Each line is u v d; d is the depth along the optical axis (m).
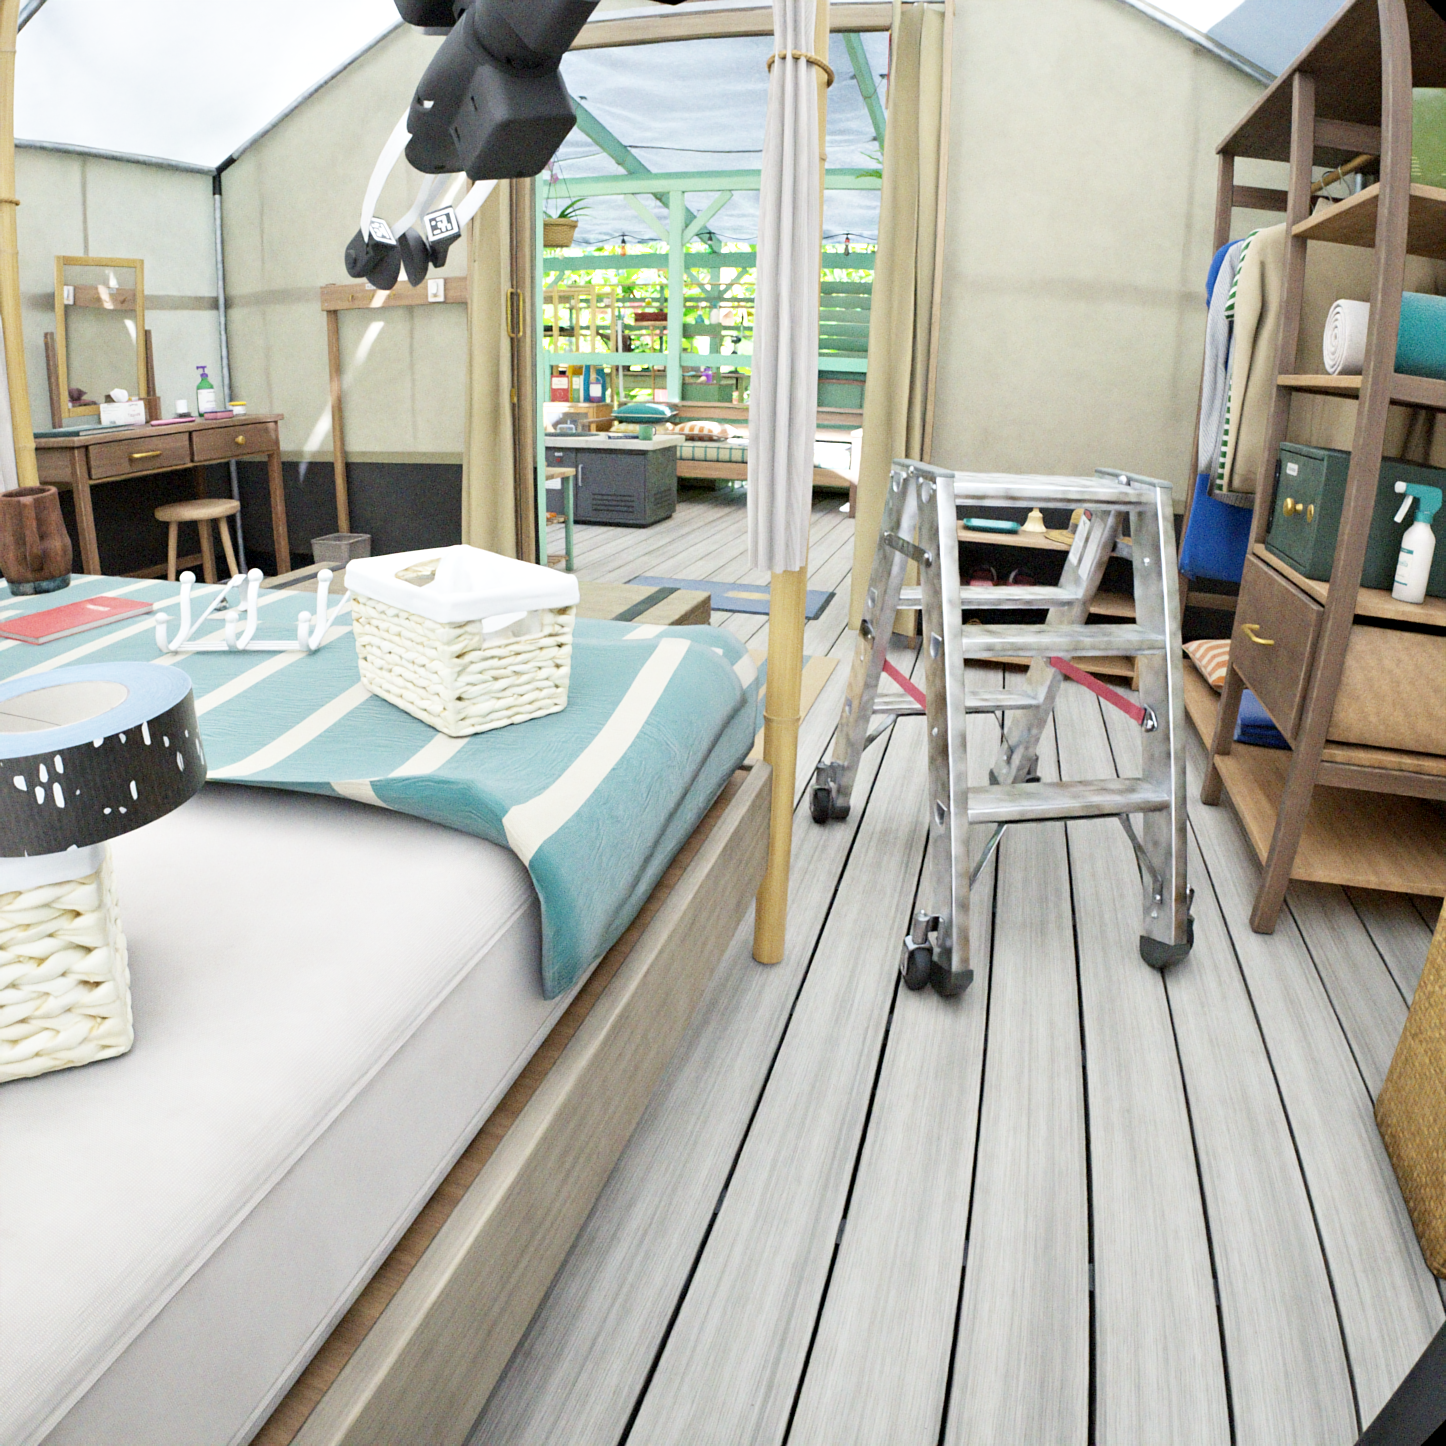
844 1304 0.950
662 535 5.333
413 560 1.069
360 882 0.680
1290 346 1.780
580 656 1.198
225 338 3.848
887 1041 1.411
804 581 1.348
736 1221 1.060
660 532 5.434
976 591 1.760
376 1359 0.530
